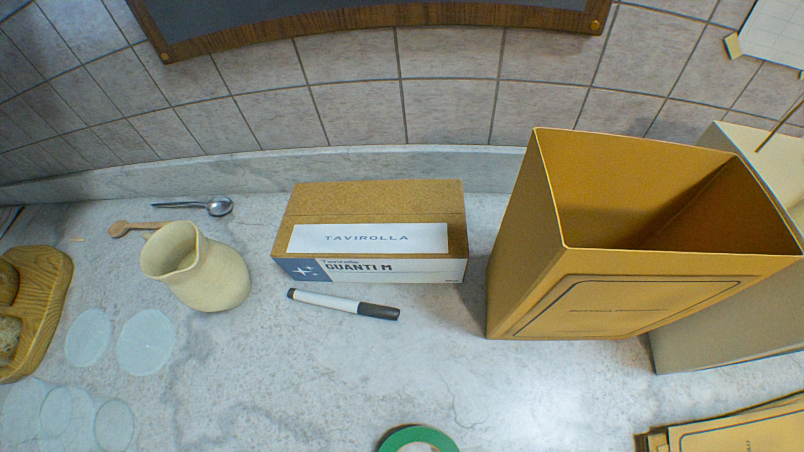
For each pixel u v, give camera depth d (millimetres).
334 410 281
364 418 276
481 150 373
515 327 255
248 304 360
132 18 214
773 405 205
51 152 393
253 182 451
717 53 211
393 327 335
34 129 337
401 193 354
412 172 416
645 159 187
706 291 158
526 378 290
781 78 207
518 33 243
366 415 278
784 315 136
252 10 217
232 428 267
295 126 366
